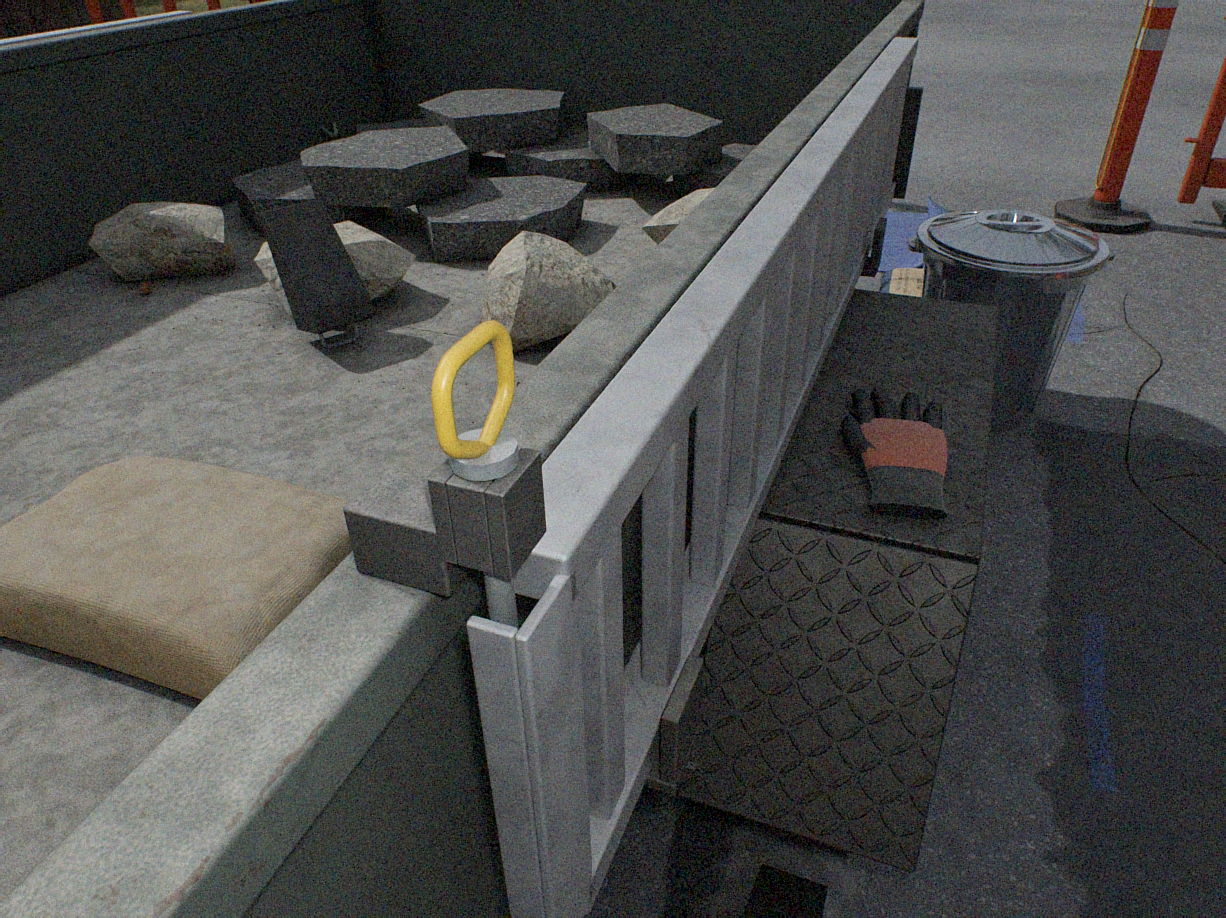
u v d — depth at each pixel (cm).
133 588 85.4
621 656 49.5
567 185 197.7
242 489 99.2
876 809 86.6
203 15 202.1
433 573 35.0
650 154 200.8
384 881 43.8
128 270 173.8
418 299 167.0
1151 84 349.3
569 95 247.5
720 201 78.7
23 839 73.2
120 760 79.7
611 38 235.0
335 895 39.7
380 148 193.2
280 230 142.5
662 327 55.9
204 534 91.7
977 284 216.2
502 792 41.0
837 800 87.8
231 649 81.7
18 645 92.1
